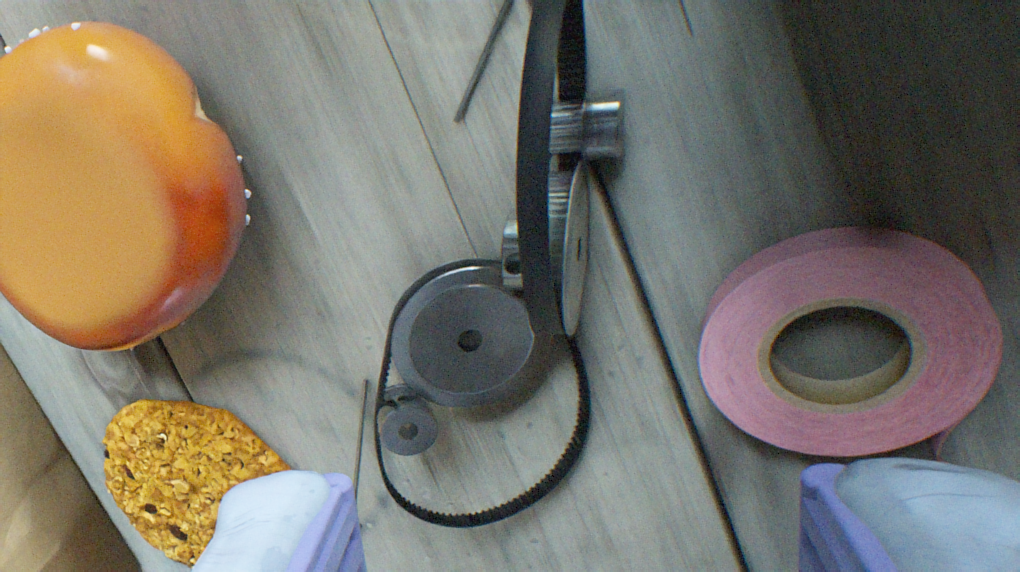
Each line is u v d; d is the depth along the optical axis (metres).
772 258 0.207
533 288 0.197
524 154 0.179
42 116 0.243
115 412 0.358
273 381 0.310
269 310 0.297
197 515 0.346
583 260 0.226
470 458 0.284
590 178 0.228
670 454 0.251
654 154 0.217
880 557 0.062
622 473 0.260
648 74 0.210
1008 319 0.197
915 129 0.190
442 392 0.254
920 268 0.191
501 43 0.223
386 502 0.310
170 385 0.336
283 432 0.318
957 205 0.192
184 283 0.252
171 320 0.264
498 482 0.283
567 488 0.272
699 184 0.215
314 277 0.282
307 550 0.081
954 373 0.196
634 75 0.212
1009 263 0.193
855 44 0.188
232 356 0.314
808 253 0.200
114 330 0.270
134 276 0.254
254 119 0.267
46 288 0.273
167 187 0.238
